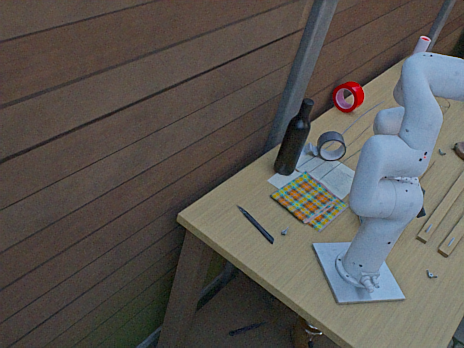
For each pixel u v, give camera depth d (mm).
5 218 1025
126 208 1367
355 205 1320
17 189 1007
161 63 1152
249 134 1744
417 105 1240
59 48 902
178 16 1112
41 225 1125
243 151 1781
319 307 1410
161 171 1409
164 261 1750
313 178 1794
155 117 1247
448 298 1539
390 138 1272
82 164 1123
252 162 1806
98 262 1403
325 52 1891
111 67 1031
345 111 2171
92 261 1375
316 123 2074
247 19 1341
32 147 978
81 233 1263
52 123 985
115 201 1306
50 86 932
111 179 1240
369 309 1443
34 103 924
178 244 1767
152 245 1611
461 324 2627
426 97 1230
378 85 2424
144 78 1133
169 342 1901
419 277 1575
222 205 1615
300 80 1753
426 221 1775
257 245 1525
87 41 945
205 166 1608
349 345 1349
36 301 1268
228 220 1574
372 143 1272
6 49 821
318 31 1653
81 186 1162
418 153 1268
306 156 1897
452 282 1590
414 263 1614
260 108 1702
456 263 1656
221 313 2132
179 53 1185
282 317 2183
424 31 2878
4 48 817
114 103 1098
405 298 1502
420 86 1233
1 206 998
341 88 2146
